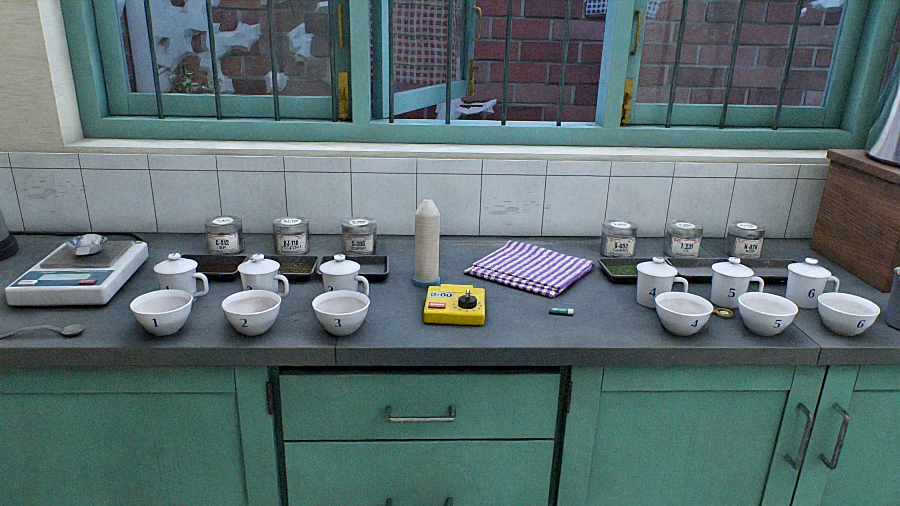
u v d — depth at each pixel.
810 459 1.195
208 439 1.126
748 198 1.558
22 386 1.065
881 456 1.207
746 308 1.103
